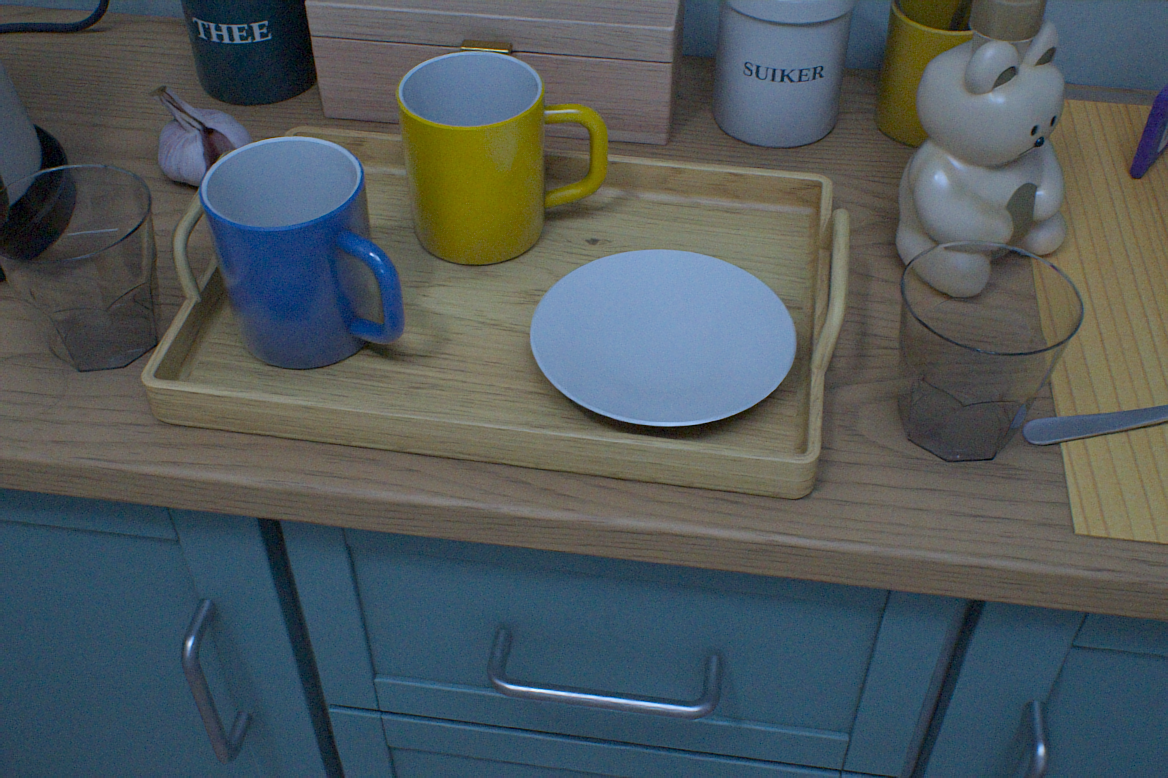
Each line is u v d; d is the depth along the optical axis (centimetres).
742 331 69.8
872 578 62.2
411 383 68.2
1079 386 68.8
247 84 87.4
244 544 71.2
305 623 80.1
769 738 77.0
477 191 71.2
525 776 85.3
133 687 84.6
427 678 78.8
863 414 67.4
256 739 86.0
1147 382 69.0
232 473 64.3
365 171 82.1
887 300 74.1
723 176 78.5
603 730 79.1
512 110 75.7
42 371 69.6
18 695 87.5
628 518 62.3
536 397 67.4
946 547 61.1
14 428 66.6
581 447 62.6
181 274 68.5
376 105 86.4
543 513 62.6
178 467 64.6
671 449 61.7
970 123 68.0
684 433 65.6
